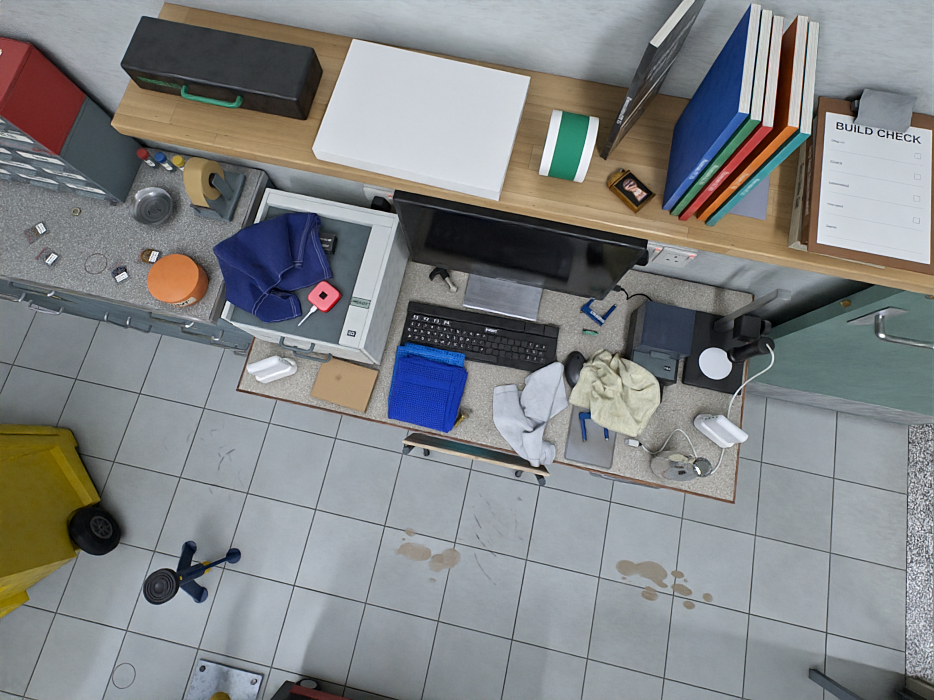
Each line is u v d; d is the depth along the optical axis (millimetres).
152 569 1917
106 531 1871
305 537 1940
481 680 1822
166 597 1613
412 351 1311
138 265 1244
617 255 1004
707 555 1916
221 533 1946
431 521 1951
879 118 672
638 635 1853
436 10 712
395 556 1922
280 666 1837
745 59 533
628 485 1977
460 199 744
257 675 1822
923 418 1859
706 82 645
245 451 2018
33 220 1274
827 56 649
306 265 1179
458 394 1283
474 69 751
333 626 1867
